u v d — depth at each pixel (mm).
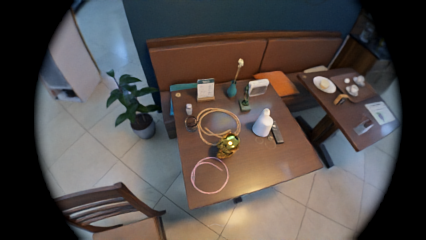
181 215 1314
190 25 1236
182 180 1493
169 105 1438
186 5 1107
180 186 1459
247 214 1355
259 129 911
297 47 1589
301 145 948
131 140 1696
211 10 1187
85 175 1423
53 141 1585
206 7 1158
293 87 1578
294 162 879
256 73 1725
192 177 794
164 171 1530
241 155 884
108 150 1605
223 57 1441
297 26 1508
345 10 1465
